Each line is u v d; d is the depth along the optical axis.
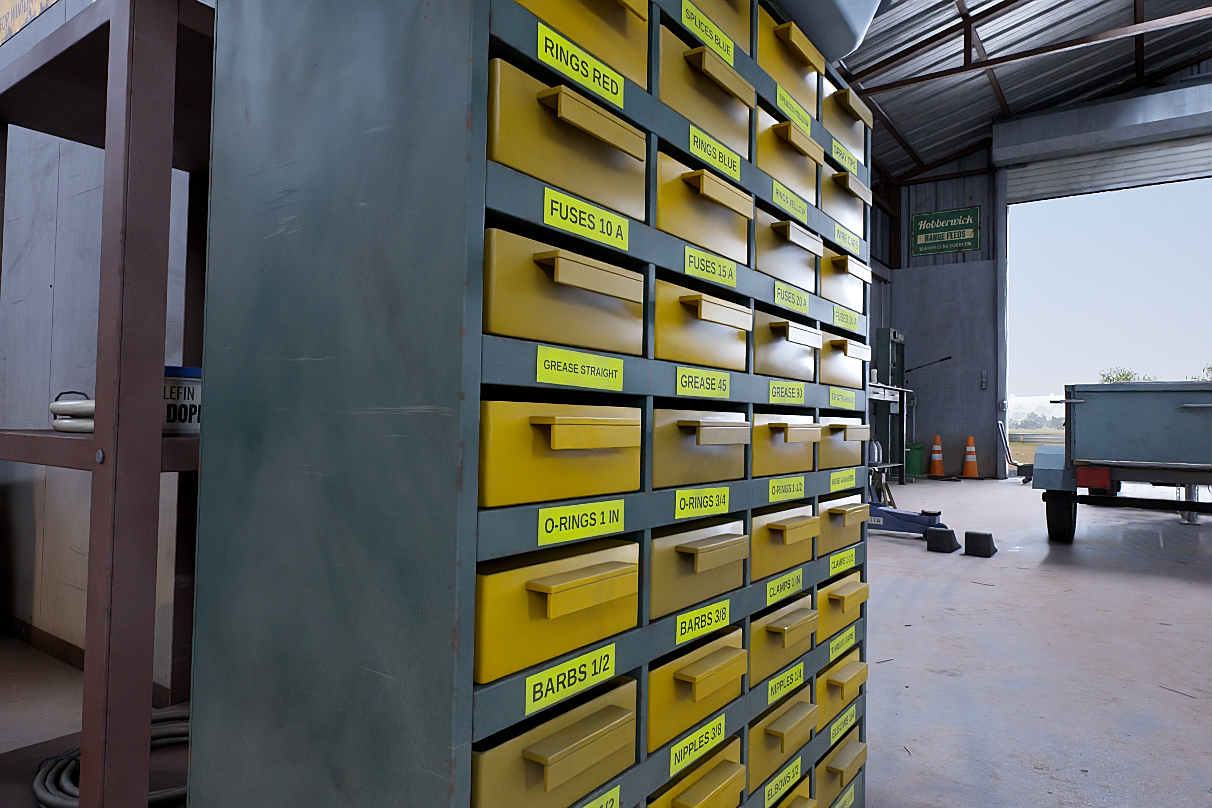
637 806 0.597
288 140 0.556
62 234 1.731
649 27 0.618
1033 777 1.182
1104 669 1.726
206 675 0.597
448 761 0.436
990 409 8.394
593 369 0.545
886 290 8.913
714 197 0.657
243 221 0.589
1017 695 1.546
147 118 0.666
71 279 1.691
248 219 0.585
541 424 0.502
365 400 0.493
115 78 0.666
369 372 0.491
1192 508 3.436
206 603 0.601
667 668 0.633
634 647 0.589
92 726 0.645
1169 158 7.467
